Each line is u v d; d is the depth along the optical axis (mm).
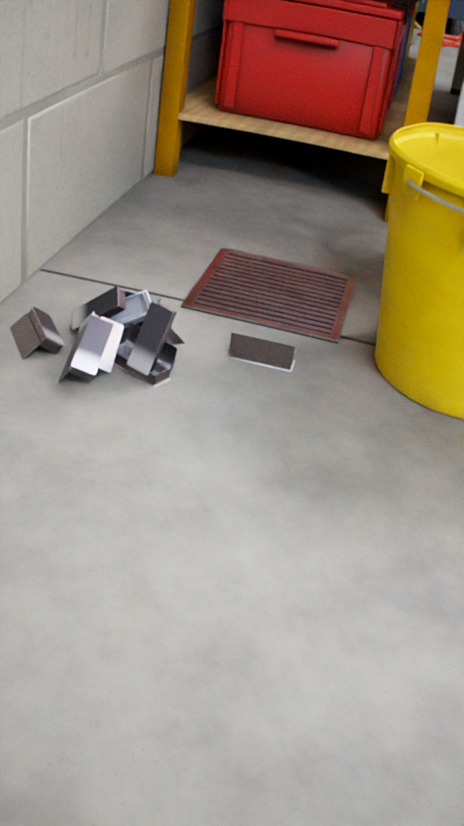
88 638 587
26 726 517
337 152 1691
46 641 579
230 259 1151
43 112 943
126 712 537
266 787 500
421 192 757
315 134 1343
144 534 685
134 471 751
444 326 827
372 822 484
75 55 983
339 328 1017
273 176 1498
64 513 694
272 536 701
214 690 562
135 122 1277
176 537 687
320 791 501
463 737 544
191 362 918
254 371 918
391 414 878
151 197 1335
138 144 1321
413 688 579
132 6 1117
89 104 1073
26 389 839
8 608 600
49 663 563
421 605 650
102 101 1116
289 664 588
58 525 681
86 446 773
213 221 1274
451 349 837
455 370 849
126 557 660
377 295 1120
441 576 680
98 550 663
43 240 1050
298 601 641
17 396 827
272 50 1313
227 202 1353
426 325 843
